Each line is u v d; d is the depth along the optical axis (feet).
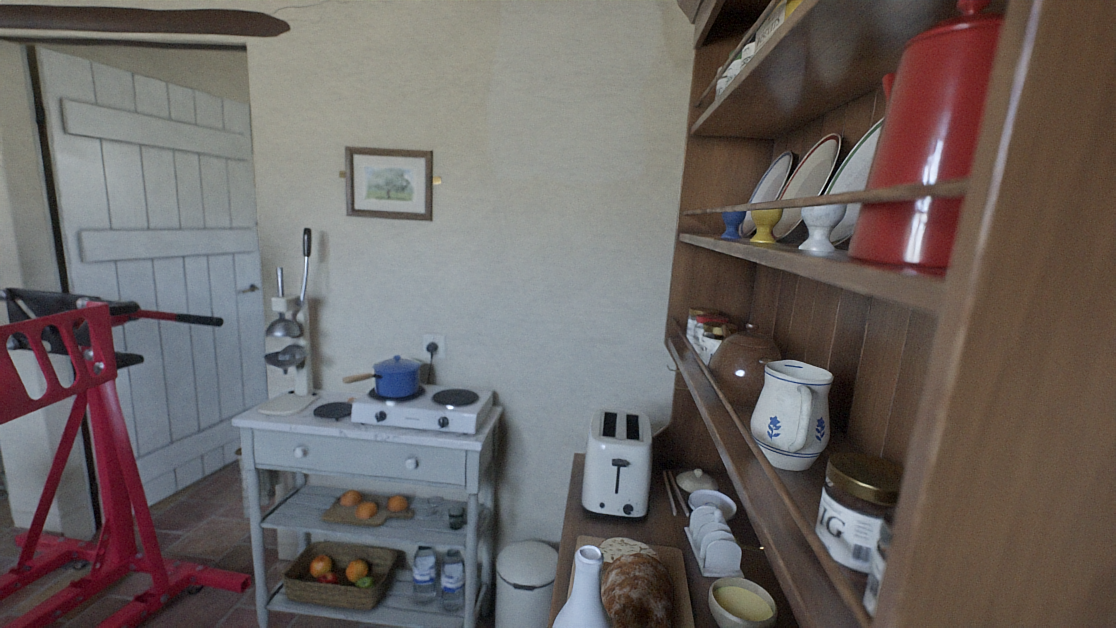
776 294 3.739
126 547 6.461
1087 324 0.782
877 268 1.132
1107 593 0.866
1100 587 0.865
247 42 5.469
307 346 5.761
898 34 1.828
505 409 6.040
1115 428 0.810
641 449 3.746
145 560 6.496
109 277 7.286
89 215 6.956
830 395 2.751
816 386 2.021
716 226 4.254
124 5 5.511
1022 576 0.874
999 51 0.766
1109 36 0.705
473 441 5.026
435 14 5.233
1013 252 0.772
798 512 1.488
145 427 8.029
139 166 7.534
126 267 7.500
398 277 5.837
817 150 3.134
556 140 5.370
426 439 5.039
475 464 5.116
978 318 0.796
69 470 7.054
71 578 6.678
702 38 3.797
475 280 5.758
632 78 5.179
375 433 5.081
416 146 5.520
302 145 5.635
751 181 4.157
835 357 2.728
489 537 6.184
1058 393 0.807
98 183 7.024
